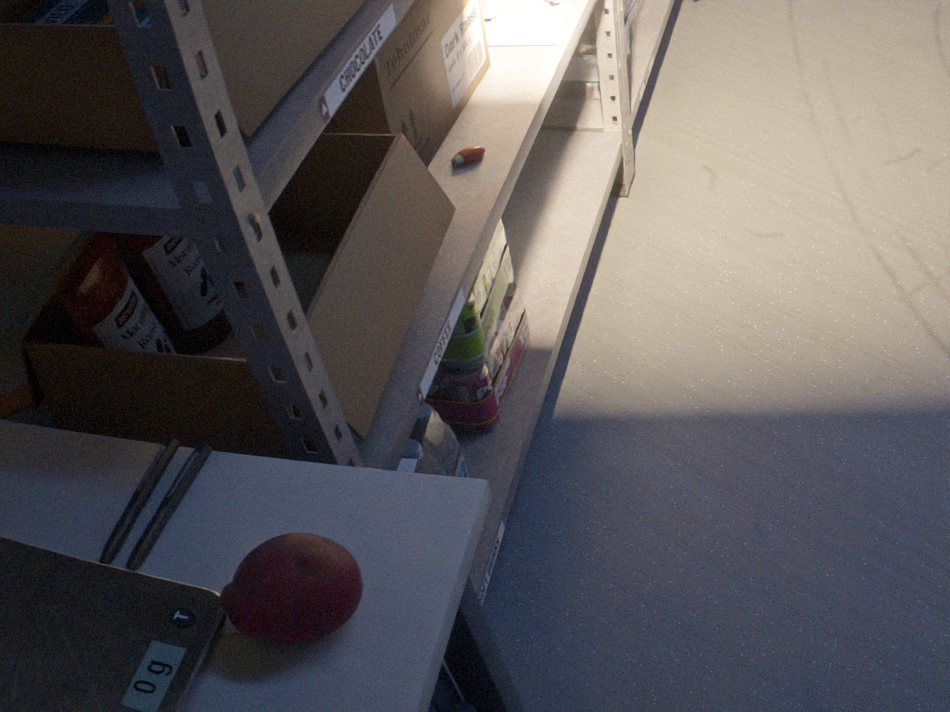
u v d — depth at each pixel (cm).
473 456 157.9
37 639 67.4
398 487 83.1
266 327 84.4
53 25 77.0
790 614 152.6
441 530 80.0
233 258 79.7
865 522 165.6
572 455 175.4
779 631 150.3
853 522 165.6
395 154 122.0
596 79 227.1
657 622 151.2
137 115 79.3
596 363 191.4
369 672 70.0
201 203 76.4
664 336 196.8
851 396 186.0
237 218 77.1
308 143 88.3
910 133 246.1
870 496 169.5
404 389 115.5
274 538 71.7
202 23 70.3
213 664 69.4
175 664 67.3
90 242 109.1
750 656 146.9
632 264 211.7
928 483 171.5
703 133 245.4
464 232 135.8
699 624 151.1
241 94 82.4
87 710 63.2
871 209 225.2
